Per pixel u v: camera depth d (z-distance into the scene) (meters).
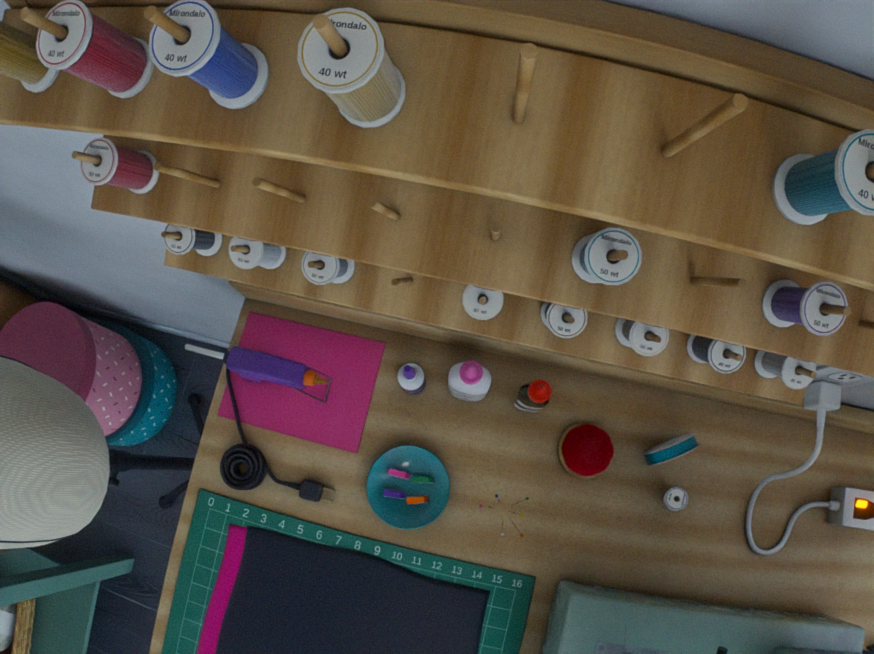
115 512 1.336
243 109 0.198
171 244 0.366
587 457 0.604
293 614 0.595
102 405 1.115
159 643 0.585
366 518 0.631
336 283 0.401
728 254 0.278
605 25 0.174
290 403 0.669
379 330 0.696
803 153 0.179
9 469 0.446
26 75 0.193
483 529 0.626
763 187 0.182
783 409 0.622
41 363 1.029
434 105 0.191
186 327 1.316
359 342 0.690
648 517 0.626
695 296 0.282
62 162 0.436
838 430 0.648
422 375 0.620
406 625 0.591
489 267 0.292
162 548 1.311
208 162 0.301
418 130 0.193
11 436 0.459
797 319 0.250
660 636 0.510
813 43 0.167
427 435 0.658
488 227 0.290
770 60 0.171
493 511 0.632
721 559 0.608
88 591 1.120
